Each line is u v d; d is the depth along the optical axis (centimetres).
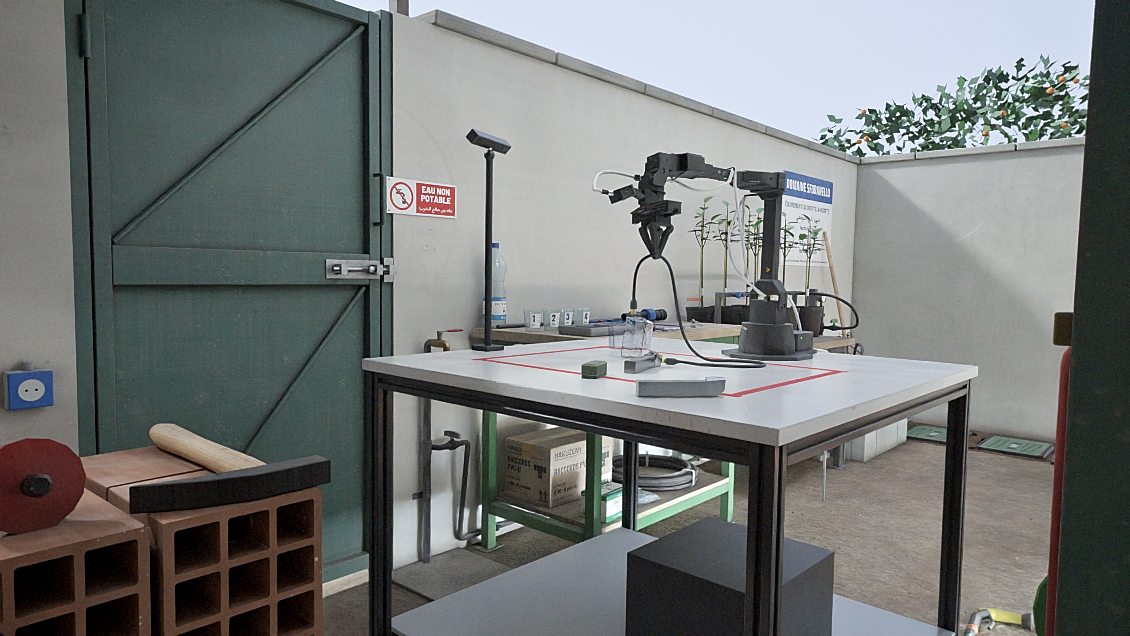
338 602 230.9
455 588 239.4
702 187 391.3
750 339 178.1
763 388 130.0
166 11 194.4
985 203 499.6
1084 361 46.1
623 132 337.1
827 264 522.2
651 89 347.3
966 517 323.4
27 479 60.8
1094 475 46.1
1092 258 45.7
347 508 243.9
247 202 213.1
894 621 175.3
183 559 68.7
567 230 311.9
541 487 264.9
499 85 278.1
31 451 62.5
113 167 187.1
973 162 503.4
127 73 188.3
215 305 207.9
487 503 274.2
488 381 135.0
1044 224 477.9
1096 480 46.0
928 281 525.2
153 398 197.2
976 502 345.3
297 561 77.4
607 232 332.5
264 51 214.4
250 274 211.5
